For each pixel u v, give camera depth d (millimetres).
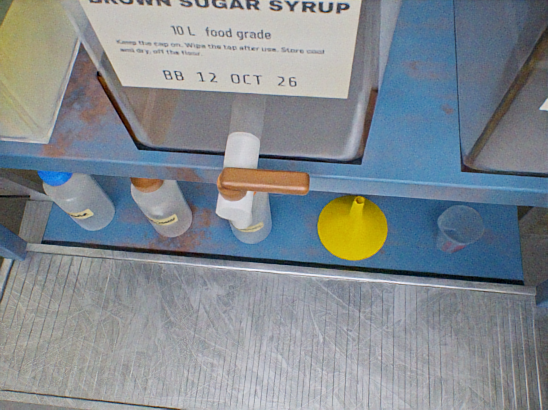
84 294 775
